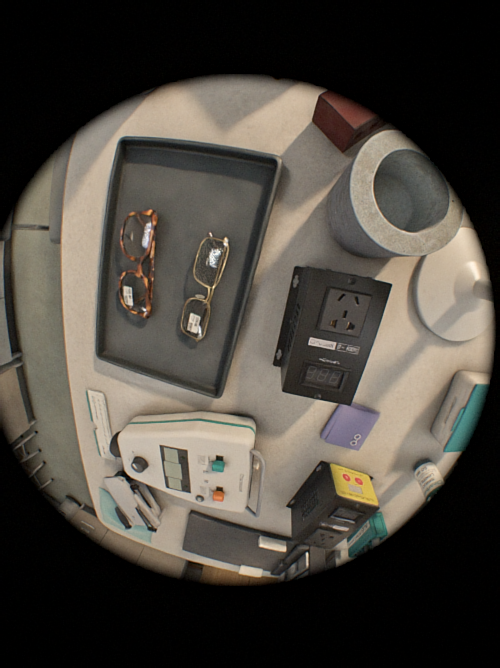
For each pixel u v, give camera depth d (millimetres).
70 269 309
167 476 315
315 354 221
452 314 229
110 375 349
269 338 289
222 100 218
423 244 154
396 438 300
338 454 322
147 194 256
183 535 453
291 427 321
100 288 285
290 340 250
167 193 252
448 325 235
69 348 350
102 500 468
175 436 290
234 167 233
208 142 235
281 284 267
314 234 246
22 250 1156
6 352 1229
